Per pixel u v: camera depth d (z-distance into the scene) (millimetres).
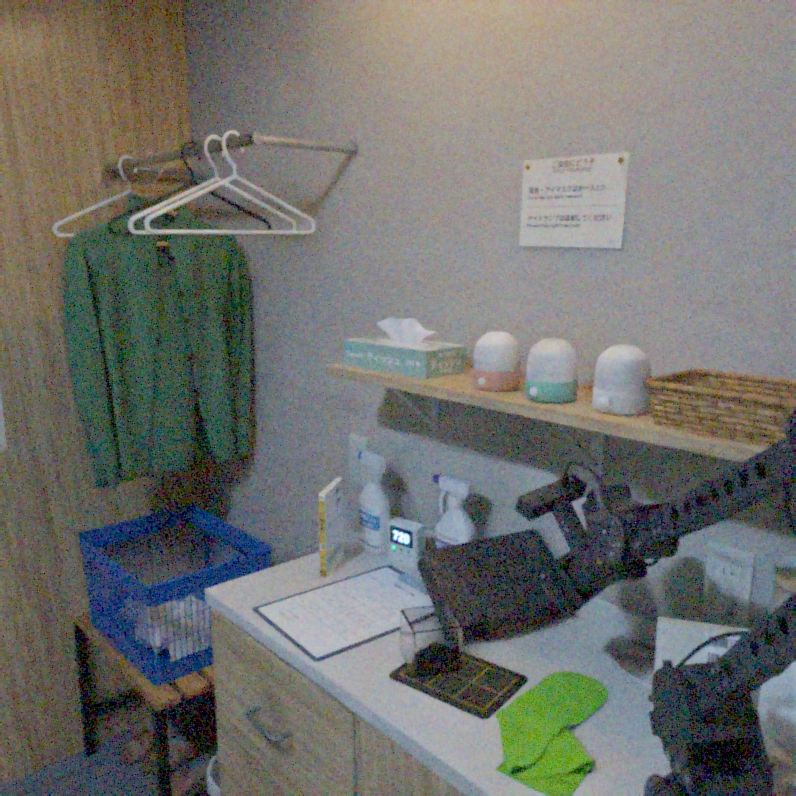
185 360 1946
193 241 1917
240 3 1930
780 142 1001
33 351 2006
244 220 2055
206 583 1855
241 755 1440
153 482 2291
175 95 2160
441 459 1583
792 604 649
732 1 1023
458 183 1444
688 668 788
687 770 778
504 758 957
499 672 1162
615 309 1222
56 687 2183
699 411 950
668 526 839
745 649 715
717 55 1047
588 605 1322
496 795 906
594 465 1275
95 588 2038
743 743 806
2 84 1866
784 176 1002
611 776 938
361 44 1602
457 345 1413
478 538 1530
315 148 1592
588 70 1202
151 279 1846
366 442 1761
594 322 1255
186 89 2179
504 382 1228
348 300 1752
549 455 1364
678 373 1055
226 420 2052
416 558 1530
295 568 1546
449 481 1439
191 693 1803
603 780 931
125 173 2099
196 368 1979
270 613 1350
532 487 1404
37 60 1910
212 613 1455
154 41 2098
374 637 1267
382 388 1700
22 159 1921
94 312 1764
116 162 2003
